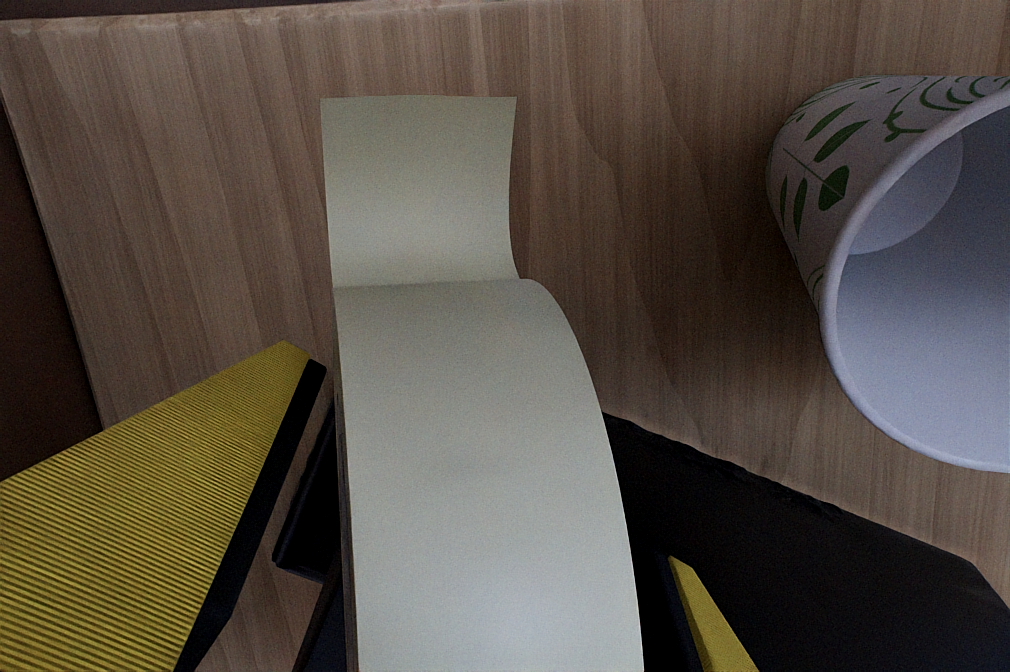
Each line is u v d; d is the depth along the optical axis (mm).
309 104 274
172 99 277
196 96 276
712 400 304
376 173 86
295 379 73
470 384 65
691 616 79
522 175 278
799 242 211
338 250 87
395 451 60
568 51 263
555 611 58
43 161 288
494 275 87
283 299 301
